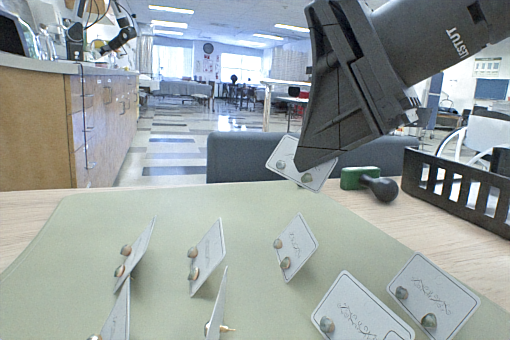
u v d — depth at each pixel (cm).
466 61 928.4
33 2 231.7
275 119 817.7
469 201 41.2
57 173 115.4
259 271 21.5
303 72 1133.5
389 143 55.0
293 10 726.1
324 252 24.8
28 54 134.6
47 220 25.4
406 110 19.2
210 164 44.5
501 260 26.6
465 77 934.4
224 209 31.4
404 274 20.2
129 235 24.6
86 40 361.3
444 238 30.3
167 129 512.2
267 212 31.5
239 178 45.9
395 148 55.6
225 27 1034.1
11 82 104.2
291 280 20.9
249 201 34.1
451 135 270.2
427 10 16.7
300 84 160.4
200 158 343.8
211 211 30.6
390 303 19.3
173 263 21.5
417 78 19.2
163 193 34.2
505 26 16.1
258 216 30.4
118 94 238.3
